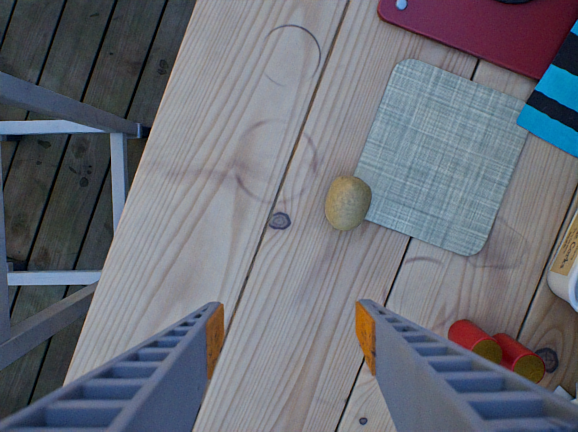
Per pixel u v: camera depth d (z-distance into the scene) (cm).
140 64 129.8
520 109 45.8
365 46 45.5
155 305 46.8
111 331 47.0
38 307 133.7
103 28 129.1
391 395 10.9
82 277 112.6
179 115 45.7
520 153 46.2
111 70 129.9
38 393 135.2
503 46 44.8
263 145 46.0
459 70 45.7
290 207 46.4
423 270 46.9
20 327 69.0
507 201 46.5
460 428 6.5
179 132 45.8
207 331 12.7
